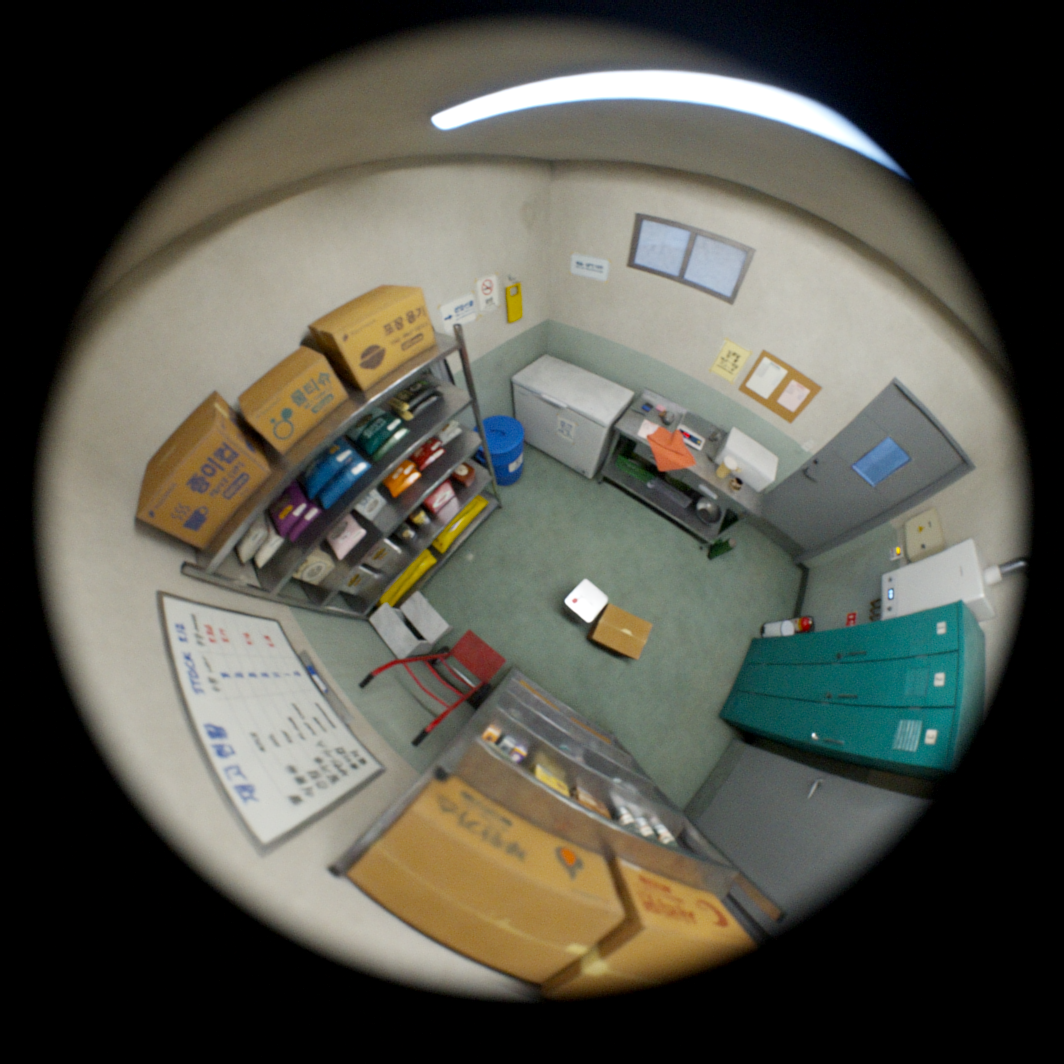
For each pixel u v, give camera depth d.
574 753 0.953
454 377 1.803
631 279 1.487
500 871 0.223
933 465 0.711
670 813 0.576
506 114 0.295
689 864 0.287
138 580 0.298
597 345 2.132
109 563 0.217
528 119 0.334
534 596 2.202
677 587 2.198
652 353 1.865
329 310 0.861
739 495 1.676
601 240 1.357
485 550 2.400
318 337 0.791
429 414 1.333
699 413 1.981
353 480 1.093
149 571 0.352
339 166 0.410
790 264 0.778
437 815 0.298
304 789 0.332
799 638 1.366
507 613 2.136
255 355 0.704
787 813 0.606
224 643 0.489
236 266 0.432
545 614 2.129
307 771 0.388
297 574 1.087
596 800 0.625
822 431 1.289
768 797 0.800
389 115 0.196
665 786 1.376
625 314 1.743
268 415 0.662
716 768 1.370
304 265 0.640
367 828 0.352
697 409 1.967
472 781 0.451
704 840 0.411
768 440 1.678
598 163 0.893
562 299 1.951
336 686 0.836
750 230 0.783
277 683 0.573
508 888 0.202
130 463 0.391
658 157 0.594
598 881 0.245
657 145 0.440
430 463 1.595
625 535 2.451
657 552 2.363
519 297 1.711
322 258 0.677
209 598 0.555
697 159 0.473
